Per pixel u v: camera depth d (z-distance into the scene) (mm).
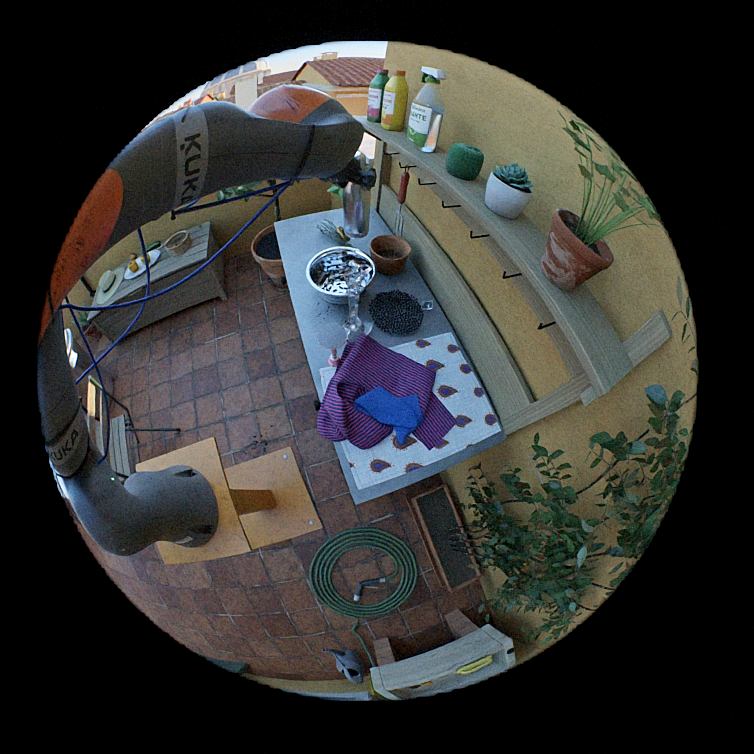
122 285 1321
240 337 1735
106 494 230
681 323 160
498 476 852
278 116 201
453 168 417
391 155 787
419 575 1194
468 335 776
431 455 658
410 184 821
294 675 746
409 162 709
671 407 159
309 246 946
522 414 602
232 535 550
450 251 770
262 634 928
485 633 669
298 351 1718
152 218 167
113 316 1374
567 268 276
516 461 733
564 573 348
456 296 772
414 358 770
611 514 320
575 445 486
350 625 1031
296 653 883
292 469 1400
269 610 1028
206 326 1758
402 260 837
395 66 458
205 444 643
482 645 576
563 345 442
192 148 132
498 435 690
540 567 439
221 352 1679
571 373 437
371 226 1021
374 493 612
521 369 631
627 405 329
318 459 1448
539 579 460
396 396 709
